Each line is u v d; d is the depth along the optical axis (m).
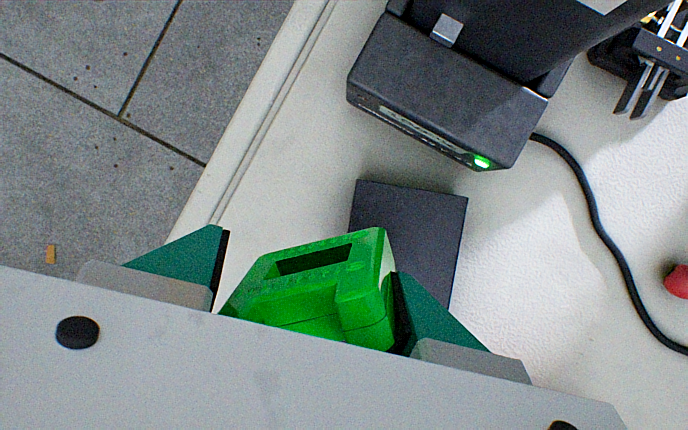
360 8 0.468
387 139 0.472
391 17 0.372
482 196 0.472
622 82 0.465
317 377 0.101
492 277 0.474
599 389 0.475
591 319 0.473
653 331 0.467
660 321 0.472
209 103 1.204
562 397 0.117
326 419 0.093
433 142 0.429
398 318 0.145
